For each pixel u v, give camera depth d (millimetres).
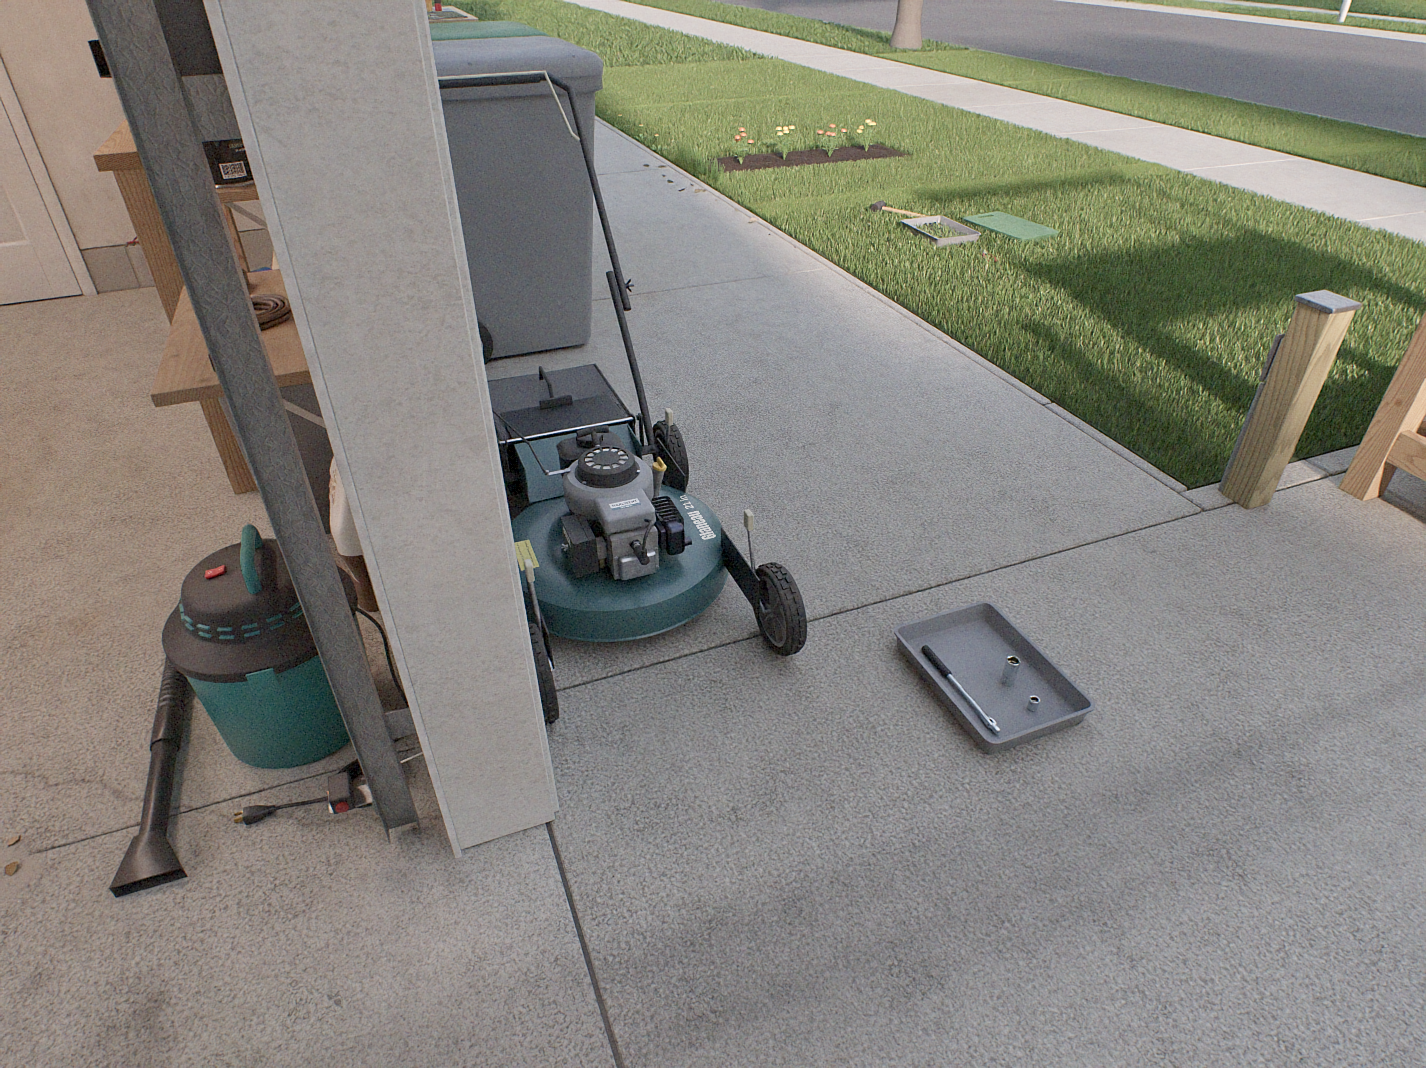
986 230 4361
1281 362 2142
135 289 3757
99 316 3498
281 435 1052
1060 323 3353
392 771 1424
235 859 1456
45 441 2643
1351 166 5685
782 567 1800
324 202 857
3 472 2493
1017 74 9038
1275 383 2170
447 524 1113
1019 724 1700
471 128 2620
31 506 2345
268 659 1450
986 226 4387
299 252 874
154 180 853
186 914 1373
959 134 6454
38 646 1886
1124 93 8079
